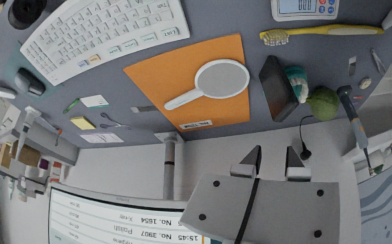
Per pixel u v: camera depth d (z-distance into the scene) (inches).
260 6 7.50
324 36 8.45
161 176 23.00
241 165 5.73
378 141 11.53
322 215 2.98
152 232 9.01
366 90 12.97
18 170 30.57
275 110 9.92
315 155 18.52
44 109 16.01
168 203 10.07
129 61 11.22
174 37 9.26
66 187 11.34
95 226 9.33
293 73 11.24
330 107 11.62
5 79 9.44
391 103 16.10
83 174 26.64
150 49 10.43
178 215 9.53
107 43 9.07
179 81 13.15
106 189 23.85
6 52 6.71
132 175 24.17
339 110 17.44
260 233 3.42
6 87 10.59
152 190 22.15
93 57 9.67
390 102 16.31
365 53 8.47
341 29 6.90
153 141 25.03
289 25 8.35
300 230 2.99
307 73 12.09
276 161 19.93
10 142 18.45
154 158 24.83
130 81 13.17
